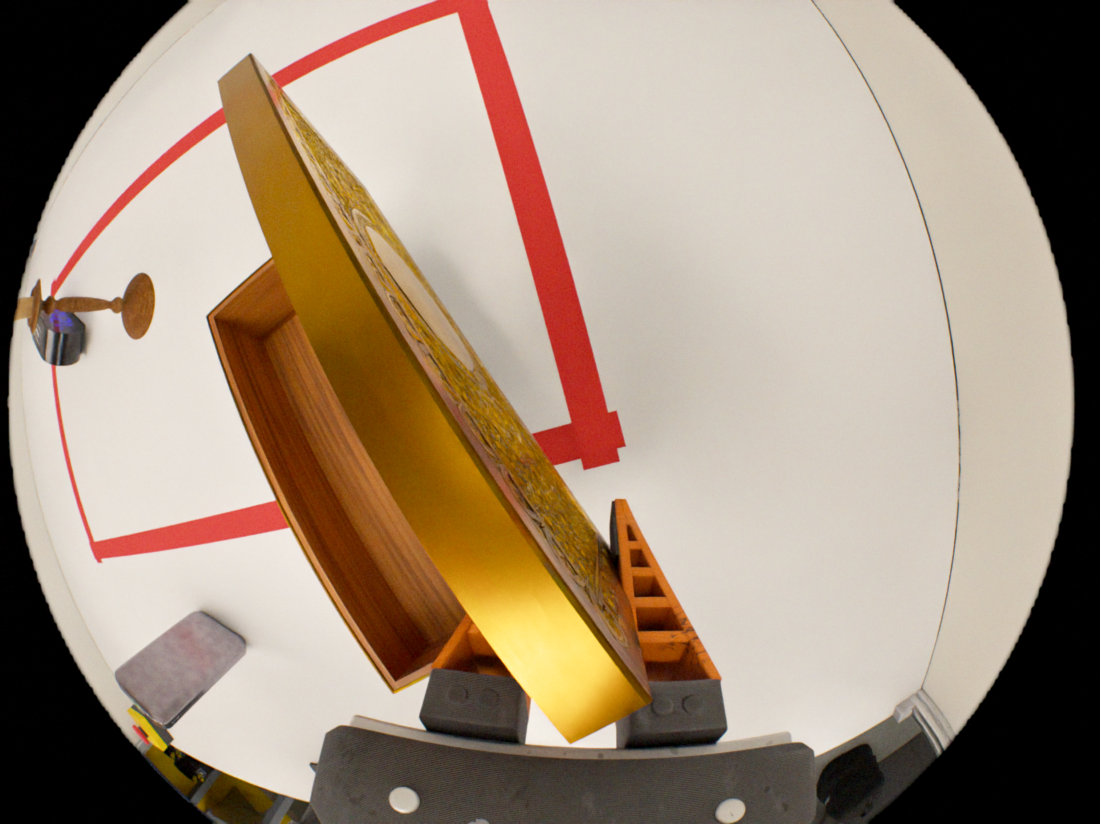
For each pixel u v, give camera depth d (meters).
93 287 0.272
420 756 0.063
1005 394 0.177
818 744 0.276
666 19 0.218
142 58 0.198
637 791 0.057
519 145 0.237
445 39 0.230
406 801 0.054
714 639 0.267
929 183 0.199
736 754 0.061
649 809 0.053
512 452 0.094
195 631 0.268
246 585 0.290
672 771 0.059
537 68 0.230
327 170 0.103
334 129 0.243
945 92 0.128
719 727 0.068
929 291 0.227
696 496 0.256
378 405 0.066
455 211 0.245
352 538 0.190
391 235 0.155
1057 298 0.091
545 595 0.058
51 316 0.234
